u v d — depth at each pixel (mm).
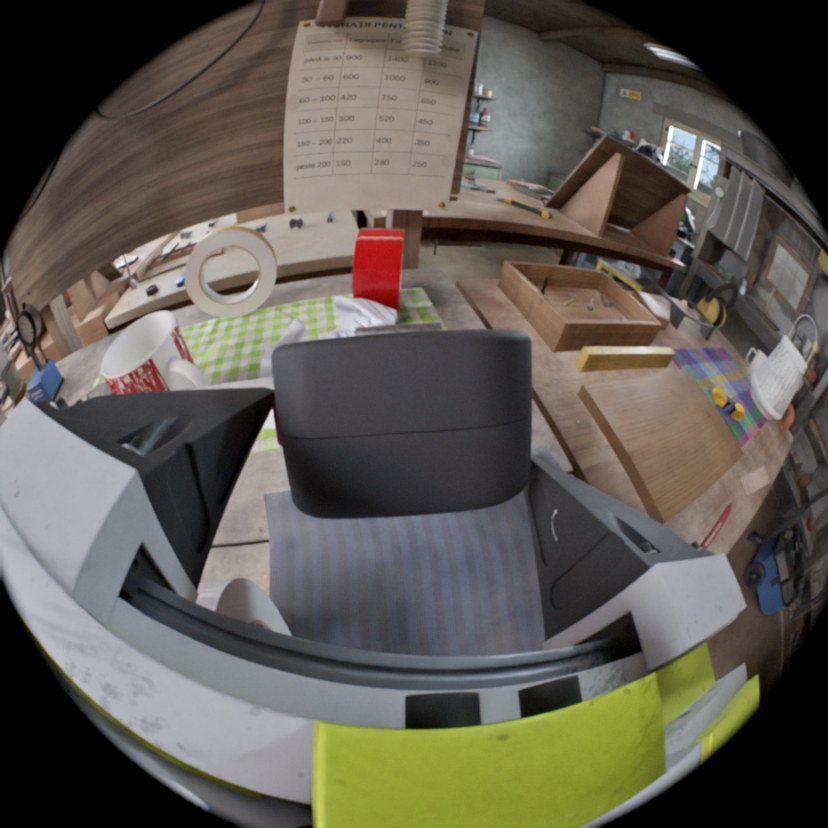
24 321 116
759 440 374
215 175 236
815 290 470
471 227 542
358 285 304
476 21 123
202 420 53
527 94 1687
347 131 250
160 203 225
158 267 541
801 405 713
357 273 296
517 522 221
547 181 2554
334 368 68
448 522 219
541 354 430
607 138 408
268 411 89
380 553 201
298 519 209
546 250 2941
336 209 330
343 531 208
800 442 923
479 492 76
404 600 182
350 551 199
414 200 347
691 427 346
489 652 161
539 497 92
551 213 633
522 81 1555
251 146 226
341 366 68
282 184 282
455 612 178
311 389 68
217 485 58
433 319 370
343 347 67
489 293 526
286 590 176
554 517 81
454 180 334
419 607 179
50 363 222
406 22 117
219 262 540
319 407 69
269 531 200
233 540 192
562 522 77
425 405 70
